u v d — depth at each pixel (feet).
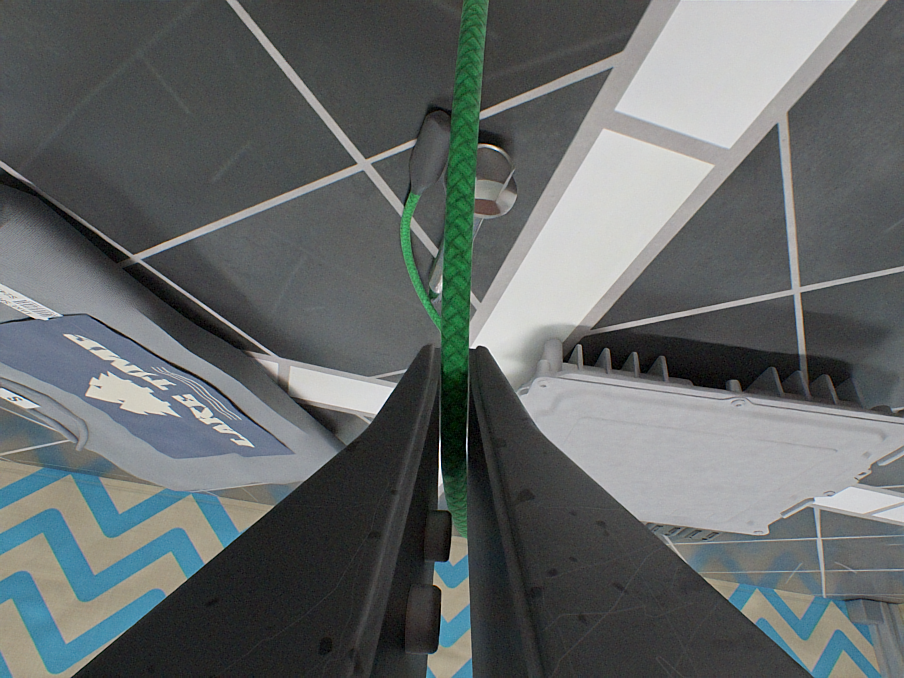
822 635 2.448
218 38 0.596
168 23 0.587
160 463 1.475
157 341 0.952
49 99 0.678
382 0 0.550
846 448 1.006
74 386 1.185
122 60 0.627
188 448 1.362
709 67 0.577
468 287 0.262
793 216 0.730
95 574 1.813
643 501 1.277
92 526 1.876
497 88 0.616
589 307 0.925
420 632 0.169
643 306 0.911
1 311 0.922
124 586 1.819
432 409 0.230
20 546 1.793
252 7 0.566
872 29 0.533
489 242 0.818
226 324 1.064
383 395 1.253
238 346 1.129
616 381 0.915
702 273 0.834
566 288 0.890
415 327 1.018
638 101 0.615
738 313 0.905
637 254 0.813
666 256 0.811
